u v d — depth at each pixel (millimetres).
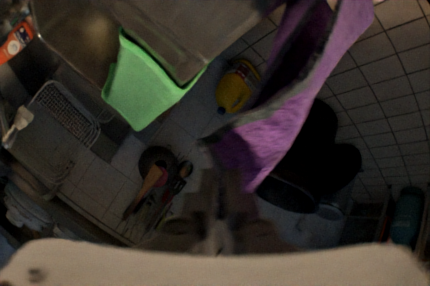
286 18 176
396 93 913
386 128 1143
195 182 1375
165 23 260
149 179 1110
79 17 613
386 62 827
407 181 1332
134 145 1240
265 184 1517
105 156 1149
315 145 1186
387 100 993
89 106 864
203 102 1451
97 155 1142
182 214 91
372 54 853
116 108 651
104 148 1150
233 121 117
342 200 1487
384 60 827
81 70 620
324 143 1214
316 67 104
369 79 979
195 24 239
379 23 696
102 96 632
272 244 65
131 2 251
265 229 73
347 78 1075
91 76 634
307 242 1760
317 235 1825
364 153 1455
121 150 1205
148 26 285
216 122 1477
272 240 66
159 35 294
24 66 730
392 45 733
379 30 724
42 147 1005
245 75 1377
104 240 1062
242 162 130
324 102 1324
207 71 1489
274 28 1094
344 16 139
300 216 1737
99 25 645
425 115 849
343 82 1115
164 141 1318
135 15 270
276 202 1490
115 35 669
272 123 108
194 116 1415
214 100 1488
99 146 1139
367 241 1611
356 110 1210
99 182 1133
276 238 67
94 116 964
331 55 135
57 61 622
